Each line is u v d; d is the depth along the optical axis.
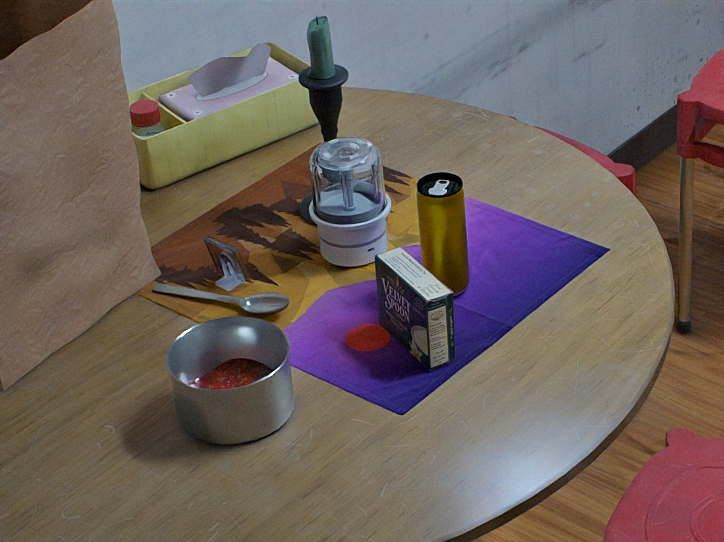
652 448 3.028
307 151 2.337
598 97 3.565
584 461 1.809
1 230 1.878
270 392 1.832
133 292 2.086
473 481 1.783
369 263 2.113
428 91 3.122
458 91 3.191
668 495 2.211
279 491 1.788
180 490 1.799
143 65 2.574
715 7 3.818
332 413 1.885
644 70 3.671
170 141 2.259
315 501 1.772
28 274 1.935
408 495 1.771
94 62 1.920
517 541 2.861
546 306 2.021
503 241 2.134
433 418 1.868
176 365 1.887
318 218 2.083
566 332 1.978
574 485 2.963
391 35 2.994
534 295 2.038
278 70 2.385
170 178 2.283
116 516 1.772
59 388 1.951
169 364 1.861
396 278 1.928
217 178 2.297
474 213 2.189
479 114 2.392
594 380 1.904
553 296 2.036
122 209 2.031
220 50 2.688
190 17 2.617
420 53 3.071
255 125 2.329
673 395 3.142
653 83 3.716
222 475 1.814
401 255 1.956
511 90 3.320
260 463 1.826
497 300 2.034
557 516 2.903
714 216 3.606
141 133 2.318
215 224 2.205
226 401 1.814
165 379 1.952
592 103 3.555
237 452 1.842
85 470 1.834
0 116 1.830
